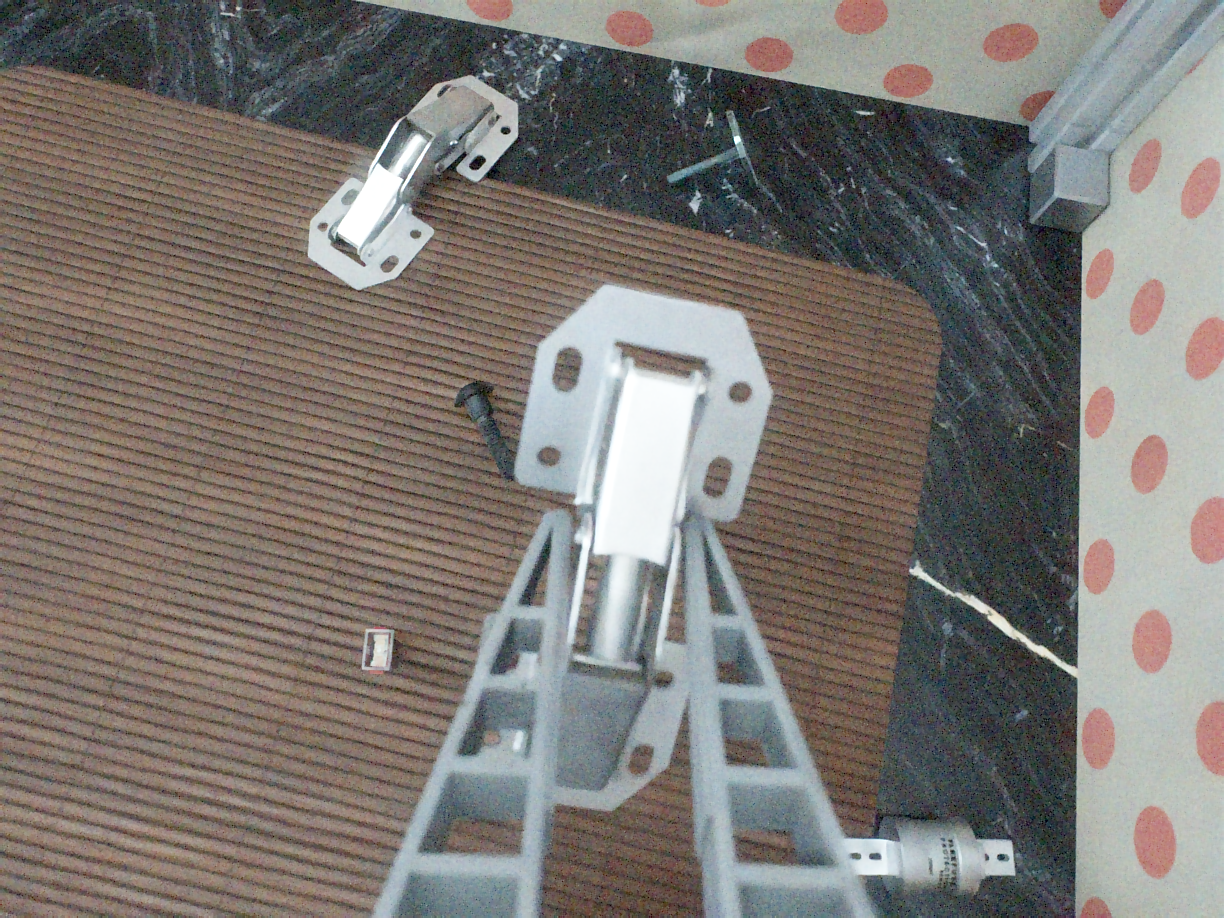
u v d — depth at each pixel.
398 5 0.472
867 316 0.435
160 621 0.371
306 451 0.396
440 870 0.130
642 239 0.439
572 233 0.437
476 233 0.433
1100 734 0.371
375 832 0.353
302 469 0.394
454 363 0.413
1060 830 0.375
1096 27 0.414
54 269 0.413
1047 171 0.449
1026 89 0.456
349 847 0.351
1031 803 0.378
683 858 0.358
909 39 0.438
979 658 0.394
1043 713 0.389
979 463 0.421
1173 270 0.378
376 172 0.414
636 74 0.472
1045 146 0.453
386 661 0.347
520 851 0.355
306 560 0.382
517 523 0.393
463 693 0.371
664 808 0.363
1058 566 0.409
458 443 0.402
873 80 0.467
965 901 0.365
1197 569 0.330
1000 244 0.457
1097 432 0.414
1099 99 0.415
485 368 0.413
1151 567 0.357
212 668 0.367
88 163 0.430
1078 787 0.380
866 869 0.350
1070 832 0.375
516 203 0.440
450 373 0.411
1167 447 0.361
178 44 0.458
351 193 0.435
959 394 0.431
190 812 0.351
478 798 0.148
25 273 0.411
